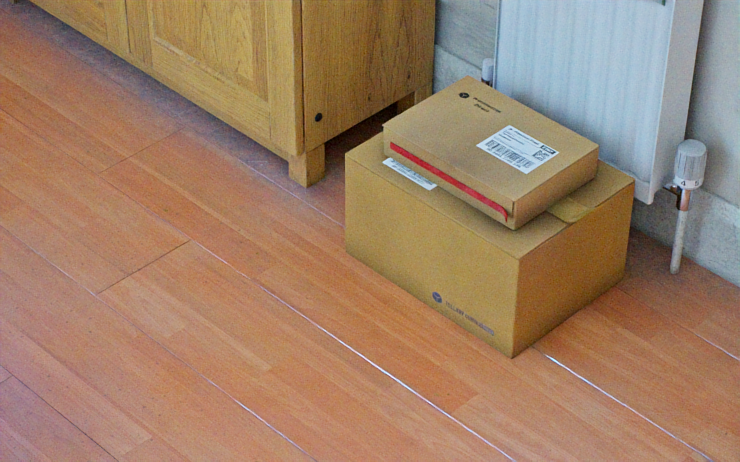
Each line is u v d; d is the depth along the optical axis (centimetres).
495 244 263.7
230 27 297.2
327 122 302.0
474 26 307.1
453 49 313.9
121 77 332.2
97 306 282.9
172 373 271.3
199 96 313.5
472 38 308.9
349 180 283.2
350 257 292.5
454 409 265.6
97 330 278.6
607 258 281.2
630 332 278.8
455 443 260.2
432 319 280.9
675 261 287.9
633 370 272.2
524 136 274.1
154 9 312.8
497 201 264.7
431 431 262.1
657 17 262.5
